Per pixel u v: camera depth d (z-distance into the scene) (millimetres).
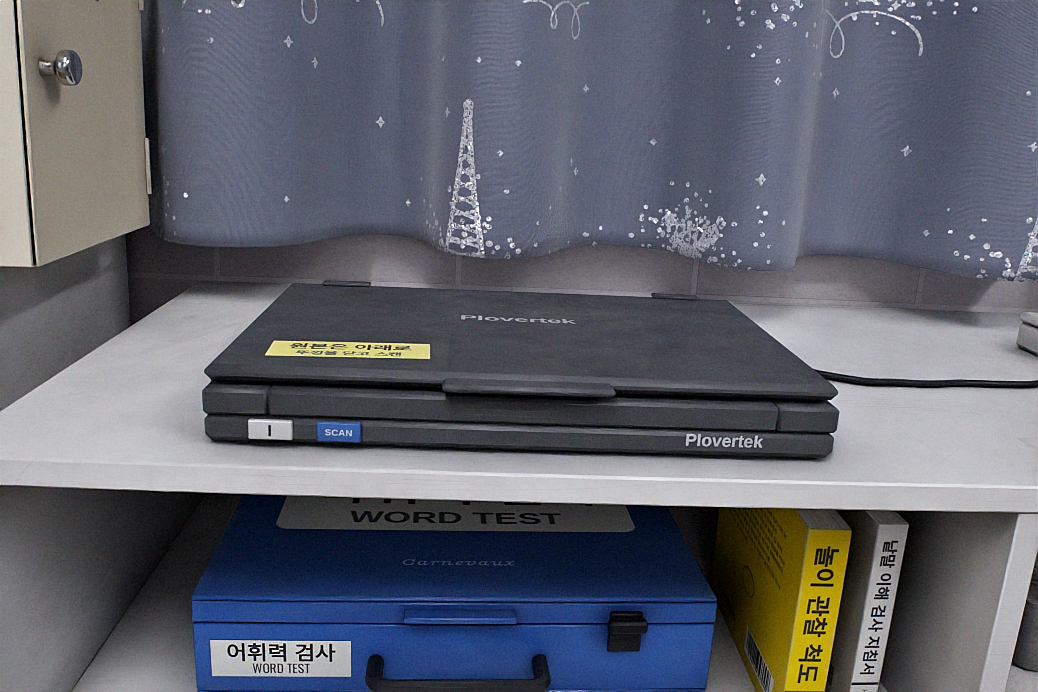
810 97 845
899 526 606
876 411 657
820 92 918
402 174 942
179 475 504
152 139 888
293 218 866
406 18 902
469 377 530
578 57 888
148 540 801
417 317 660
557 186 887
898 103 931
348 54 899
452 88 834
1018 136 848
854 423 628
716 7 852
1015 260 876
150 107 885
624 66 926
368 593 644
